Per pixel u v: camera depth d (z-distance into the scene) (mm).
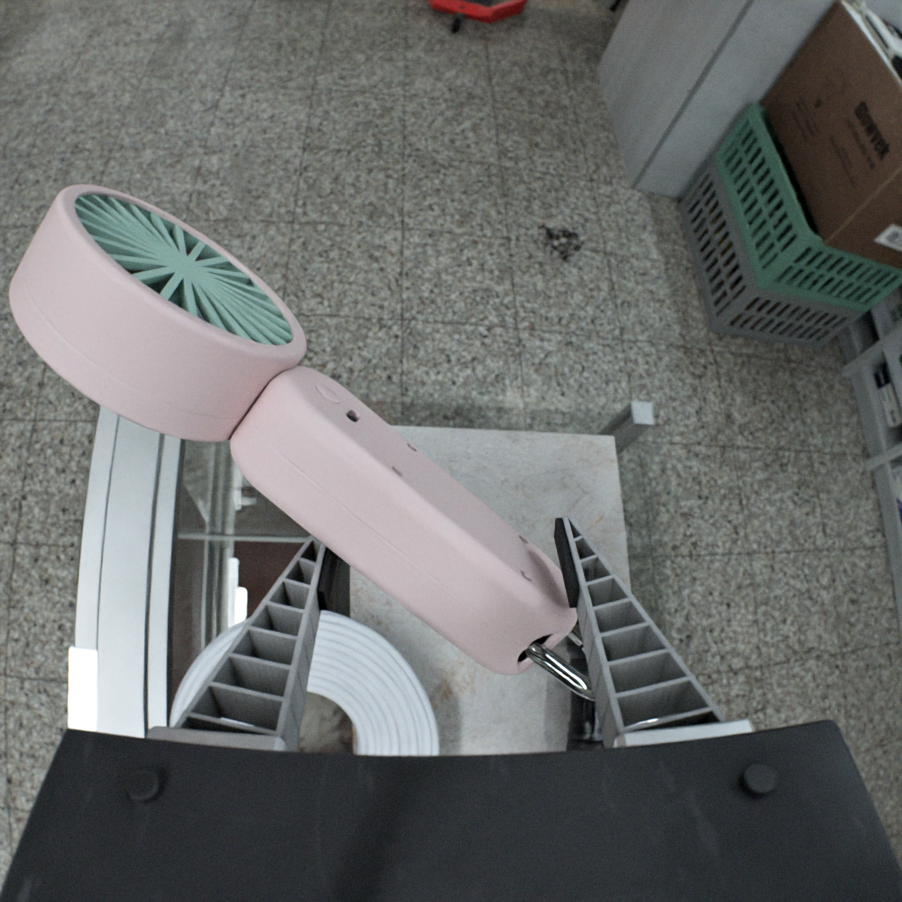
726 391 1783
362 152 1798
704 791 89
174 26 1868
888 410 1777
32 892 67
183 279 164
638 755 96
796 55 1367
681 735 120
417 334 1627
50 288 133
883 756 1518
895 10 1161
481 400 1603
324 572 172
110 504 443
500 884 77
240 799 88
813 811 83
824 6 1212
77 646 405
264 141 1745
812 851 77
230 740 119
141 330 137
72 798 83
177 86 1765
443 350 1627
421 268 1696
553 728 450
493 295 1714
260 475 167
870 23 1109
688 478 1659
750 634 1553
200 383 152
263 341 172
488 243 1771
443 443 504
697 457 1686
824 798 85
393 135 1847
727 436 1732
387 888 77
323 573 172
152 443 465
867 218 1271
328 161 1762
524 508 501
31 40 1740
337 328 1586
